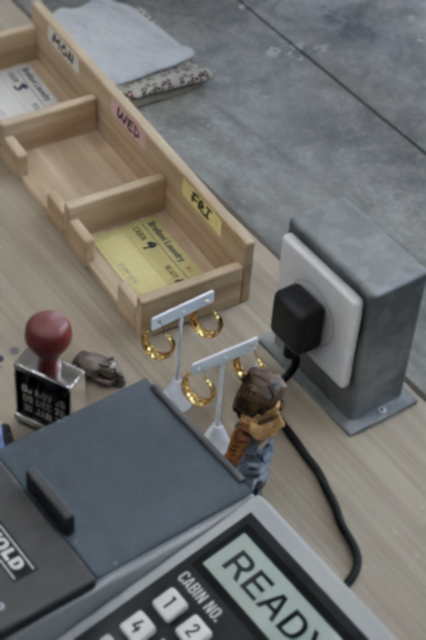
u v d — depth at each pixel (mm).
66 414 1019
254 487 982
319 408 1076
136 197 1191
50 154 1262
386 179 2761
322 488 1017
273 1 3182
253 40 3069
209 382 974
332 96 2943
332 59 3037
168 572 835
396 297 995
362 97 2947
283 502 1011
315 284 1017
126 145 1245
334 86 2968
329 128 2865
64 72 1314
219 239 1145
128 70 2887
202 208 1153
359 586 964
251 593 821
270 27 3116
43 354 976
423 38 3114
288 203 2692
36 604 794
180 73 2905
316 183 2740
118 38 2991
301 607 812
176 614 813
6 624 784
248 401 912
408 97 2956
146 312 1097
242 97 2921
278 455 1041
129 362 1098
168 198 1205
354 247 1012
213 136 2824
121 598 829
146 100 2872
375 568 976
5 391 1069
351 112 2908
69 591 802
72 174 1244
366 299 987
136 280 1153
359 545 988
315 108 2910
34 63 1357
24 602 794
